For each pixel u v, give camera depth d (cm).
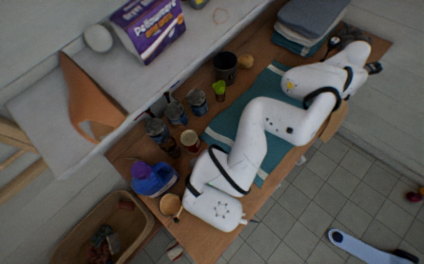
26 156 66.8
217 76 98.5
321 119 45.0
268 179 84.2
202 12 60.9
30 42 50.4
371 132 156.4
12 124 56.3
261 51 111.3
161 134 86.6
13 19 45.9
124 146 96.5
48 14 49.6
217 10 60.4
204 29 58.0
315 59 105.7
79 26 55.9
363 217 154.1
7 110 55.8
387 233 148.9
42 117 51.2
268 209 162.6
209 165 50.5
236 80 105.2
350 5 106.8
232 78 99.5
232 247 154.5
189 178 53.7
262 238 155.0
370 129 155.0
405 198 156.6
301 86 48.2
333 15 94.1
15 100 54.2
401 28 99.3
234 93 102.2
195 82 107.2
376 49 104.5
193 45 55.9
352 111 154.7
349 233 150.9
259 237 155.4
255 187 83.4
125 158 92.9
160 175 76.5
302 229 154.8
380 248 145.7
